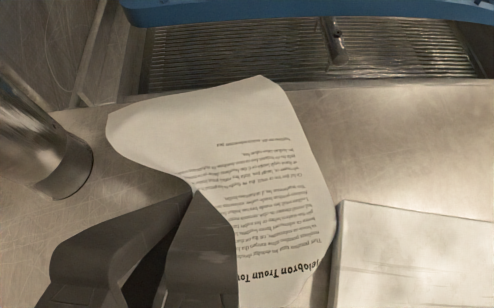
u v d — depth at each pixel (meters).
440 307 0.147
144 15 0.251
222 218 0.097
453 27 0.440
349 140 0.211
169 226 0.110
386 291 0.152
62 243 0.073
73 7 0.262
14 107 0.128
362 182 0.198
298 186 0.190
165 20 0.260
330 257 0.178
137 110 0.190
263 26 0.438
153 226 0.095
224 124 0.187
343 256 0.161
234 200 0.188
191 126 0.181
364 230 0.167
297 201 0.185
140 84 0.394
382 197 0.193
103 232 0.083
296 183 0.191
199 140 0.184
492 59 0.384
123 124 0.171
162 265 0.108
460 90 0.231
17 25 0.181
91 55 0.228
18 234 0.186
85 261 0.069
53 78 0.232
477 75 0.397
